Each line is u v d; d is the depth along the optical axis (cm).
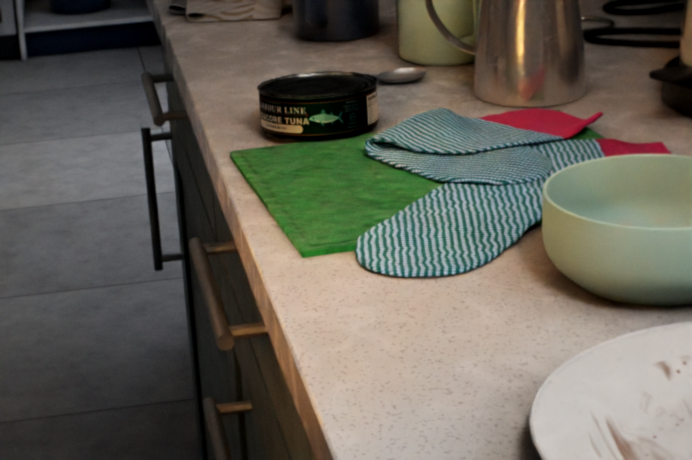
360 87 104.0
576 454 57.2
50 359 287.5
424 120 100.4
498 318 73.6
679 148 98.3
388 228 84.3
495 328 72.5
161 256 186.9
